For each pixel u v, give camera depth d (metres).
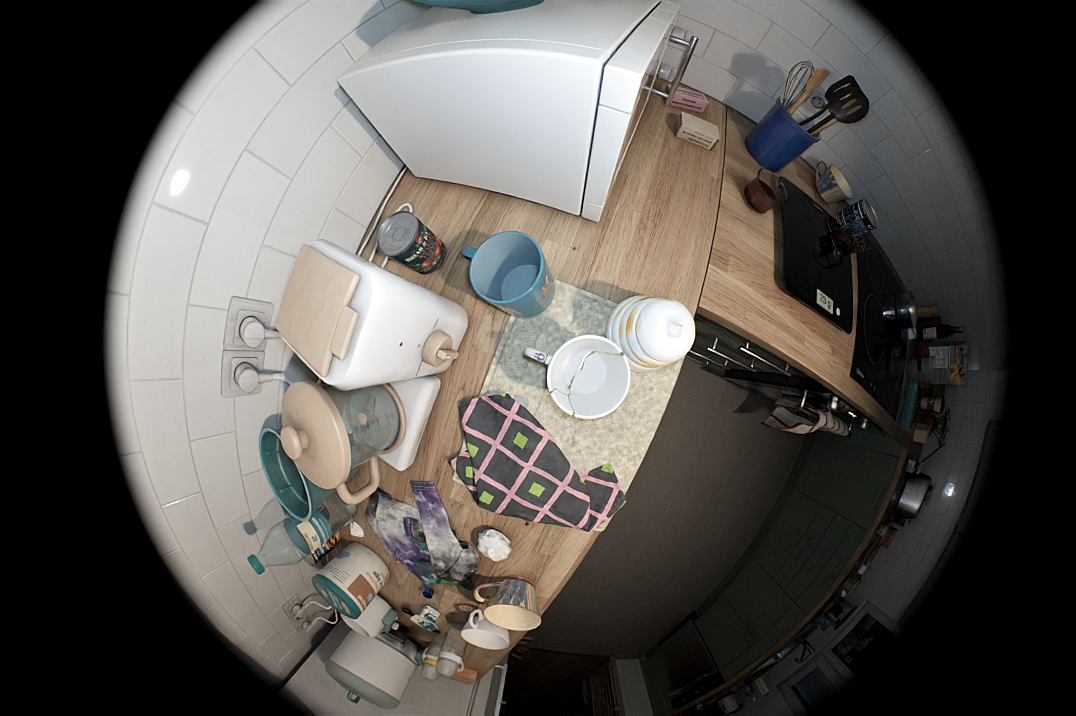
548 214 0.379
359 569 0.286
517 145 0.239
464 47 0.111
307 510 0.228
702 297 0.374
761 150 0.349
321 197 0.246
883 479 0.448
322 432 0.179
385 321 0.177
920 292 0.299
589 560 1.234
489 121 0.205
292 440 0.152
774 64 0.194
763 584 0.813
